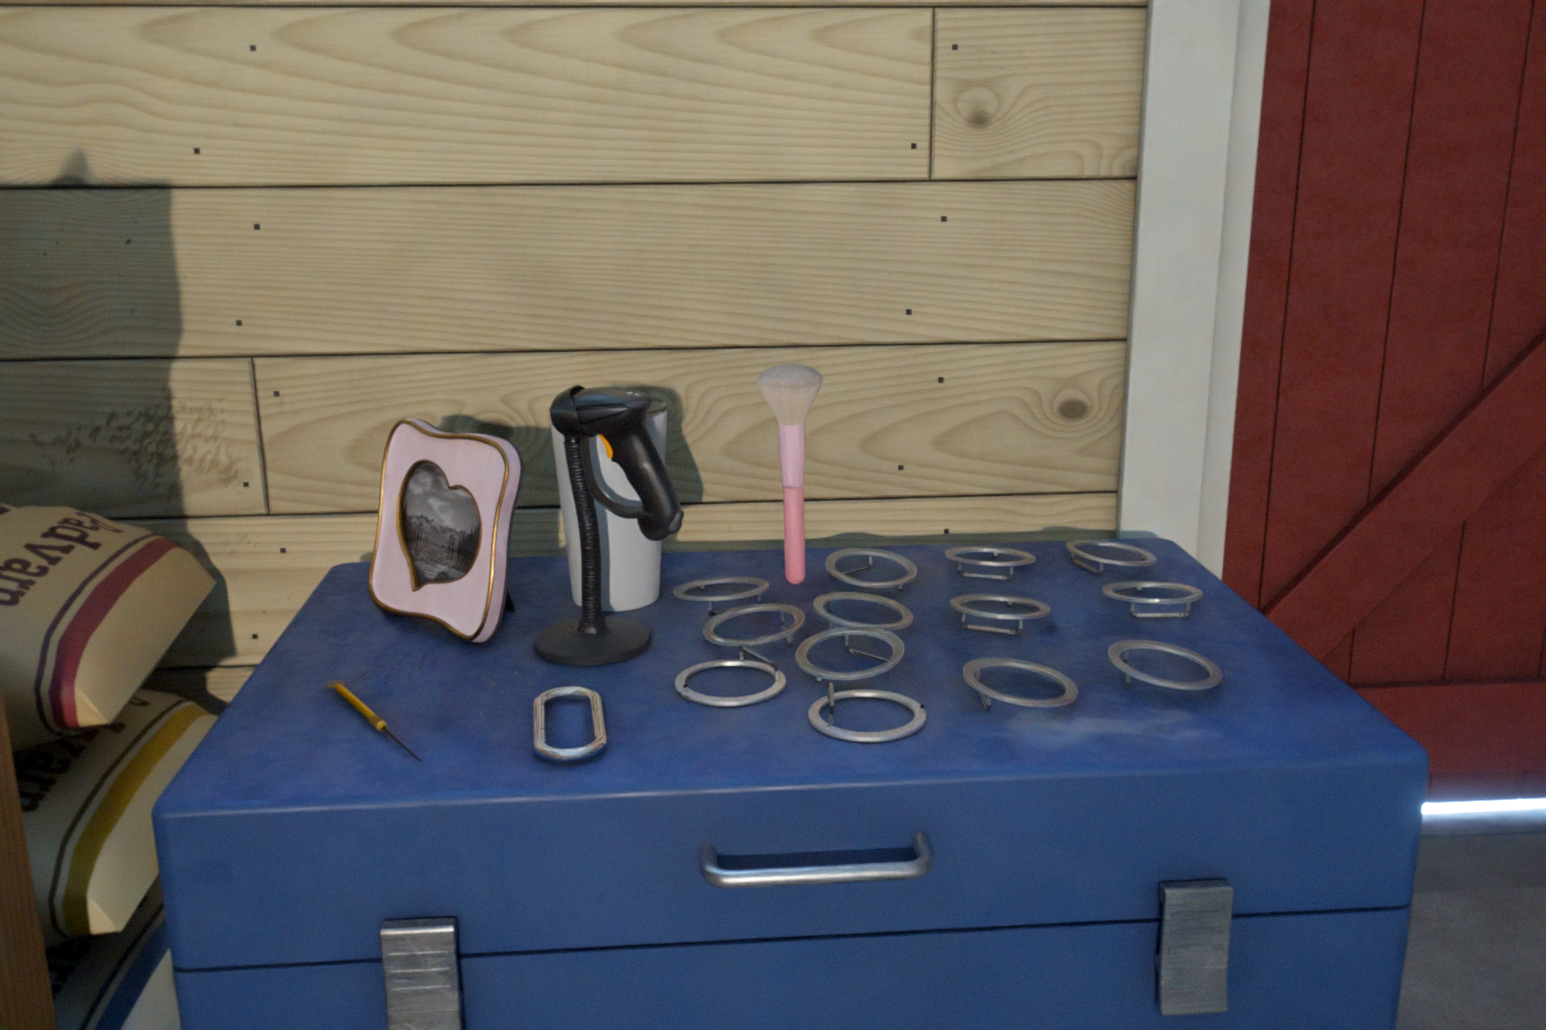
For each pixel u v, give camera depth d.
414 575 1.019
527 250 1.221
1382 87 1.413
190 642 1.291
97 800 1.034
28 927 0.870
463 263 1.219
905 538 1.321
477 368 1.245
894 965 0.810
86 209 1.182
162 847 0.754
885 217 1.239
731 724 0.846
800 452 1.062
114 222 1.187
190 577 1.192
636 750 0.812
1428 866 1.535
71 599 1.003
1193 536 1.325
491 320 1.235
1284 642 0.973
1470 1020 1.273
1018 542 1.207
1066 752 0.806
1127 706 0.869
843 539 1.316
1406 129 1.426
